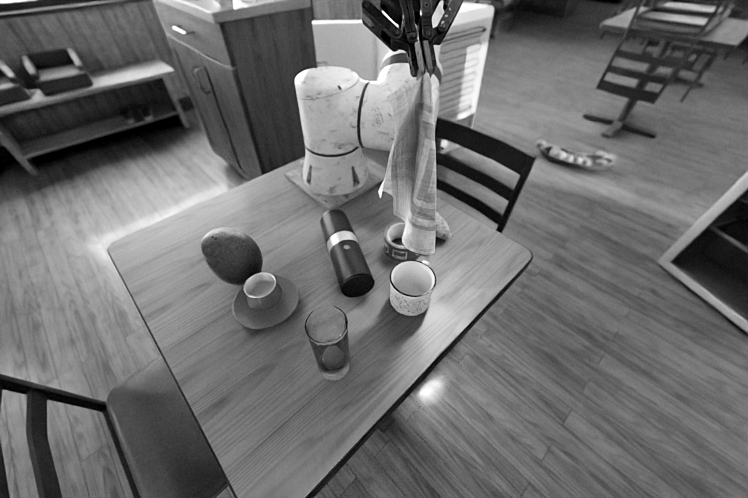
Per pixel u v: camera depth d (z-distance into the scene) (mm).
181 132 2762
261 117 1649
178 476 718
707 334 1451
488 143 1029
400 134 427
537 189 2195
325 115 775
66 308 1552
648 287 1628
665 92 3311
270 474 477
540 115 2971
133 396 837
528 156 939
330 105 758
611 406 1243
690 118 2908
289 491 463
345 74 794
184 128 2812
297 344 617
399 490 1064
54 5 2208
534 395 1270
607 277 1672
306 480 471
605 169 2357
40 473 591
